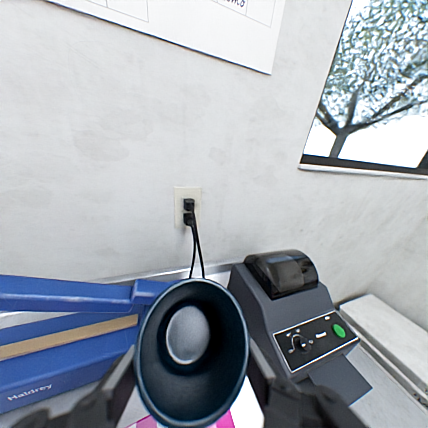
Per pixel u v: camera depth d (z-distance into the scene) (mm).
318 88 346
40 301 171
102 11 202
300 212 514
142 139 281
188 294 150
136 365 85
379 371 276
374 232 764
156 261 412
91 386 227
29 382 183
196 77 267
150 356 107
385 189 622
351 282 975
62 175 266
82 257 342
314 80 335
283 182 433
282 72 307
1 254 289
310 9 277
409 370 699
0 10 180
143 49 231
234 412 216
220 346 142
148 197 331
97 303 197
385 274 1067
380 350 801
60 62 211
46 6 189
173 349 160
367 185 570
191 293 149
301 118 365
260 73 296
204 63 262
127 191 312
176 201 350
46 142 242
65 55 210
